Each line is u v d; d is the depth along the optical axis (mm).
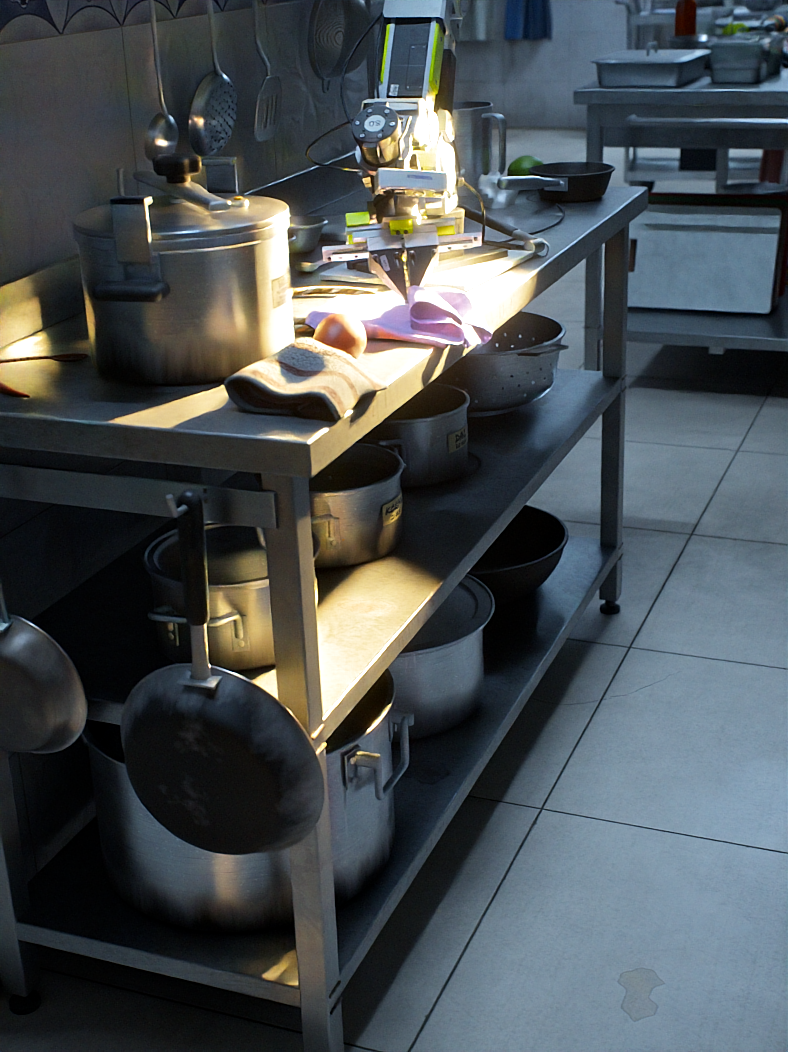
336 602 1971
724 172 5970
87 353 1833
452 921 2146
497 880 2233
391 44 2032
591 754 2556
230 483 2406
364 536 2070
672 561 3295
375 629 1892
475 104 2800
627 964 2045
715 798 2416
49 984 2052
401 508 2128
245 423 1553
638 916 2141
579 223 2475
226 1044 1929
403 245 1923
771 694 2726
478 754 2279
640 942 2087
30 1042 1947
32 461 2005
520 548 2930
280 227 1696
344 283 2133
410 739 2319
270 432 1522
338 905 1934
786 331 4189
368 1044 1919
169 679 1629
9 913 1934
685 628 2988
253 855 1853
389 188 1869
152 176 1786
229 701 1595
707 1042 1900
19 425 1616
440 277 2098
